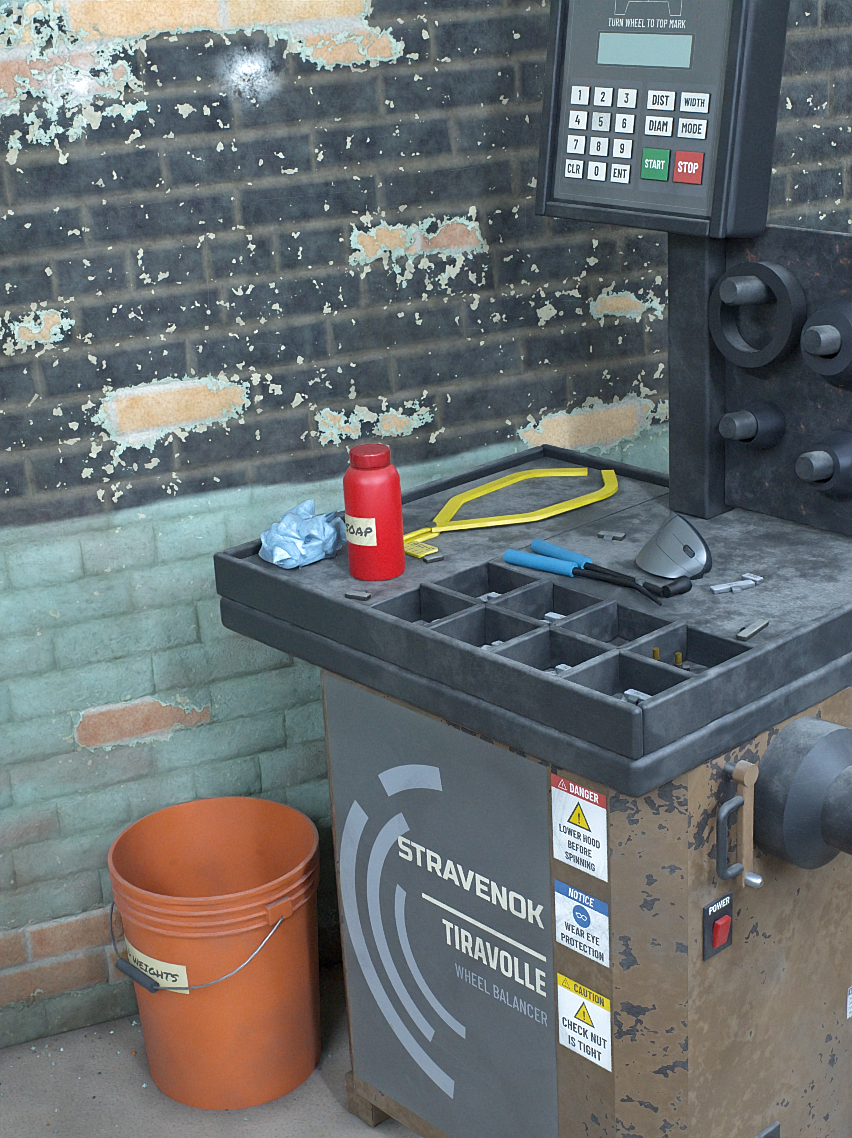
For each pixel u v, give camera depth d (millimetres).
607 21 2348
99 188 2514
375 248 2687
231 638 2801
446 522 2490
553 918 2169
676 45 2271
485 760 2181
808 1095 2343
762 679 2044
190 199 2563
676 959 2091
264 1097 2707
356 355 2732
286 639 2345
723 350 2355
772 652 2045
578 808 2079
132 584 2712
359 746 2368
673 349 2439
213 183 2572
